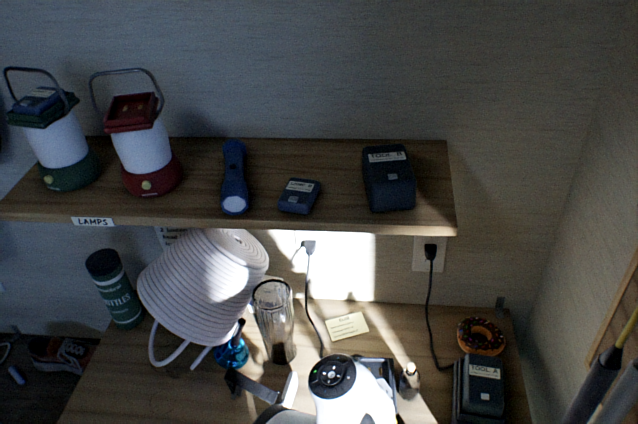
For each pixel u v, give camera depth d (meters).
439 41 0.830
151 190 0.844
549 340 1.077
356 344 1.169
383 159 0.804
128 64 0.920
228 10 0.836
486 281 1.175
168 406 1.078
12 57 0.937
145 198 0.859
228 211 0.808
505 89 0.871
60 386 1.391
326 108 0.932
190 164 0.928
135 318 1.229
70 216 0.839
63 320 1.470
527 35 0.809
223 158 0.937
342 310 1.245
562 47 0.814
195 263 0.988
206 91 0.938
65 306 1.425
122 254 1.256
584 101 0.869
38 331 1.523
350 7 0.811
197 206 0.835
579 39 0.804
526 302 1.205
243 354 1.132
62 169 0.858
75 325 1.480
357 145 0.944
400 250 1.142
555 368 1.035
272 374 1.122
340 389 0.683
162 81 0.934
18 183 0.914
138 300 1.307
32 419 1.322
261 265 1.036
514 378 1.082
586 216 0.897
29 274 1.349
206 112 0.967
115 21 0.870
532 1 0.775
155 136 0.807
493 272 1.154
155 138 0.808
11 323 1.511
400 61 0.859
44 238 1.250
